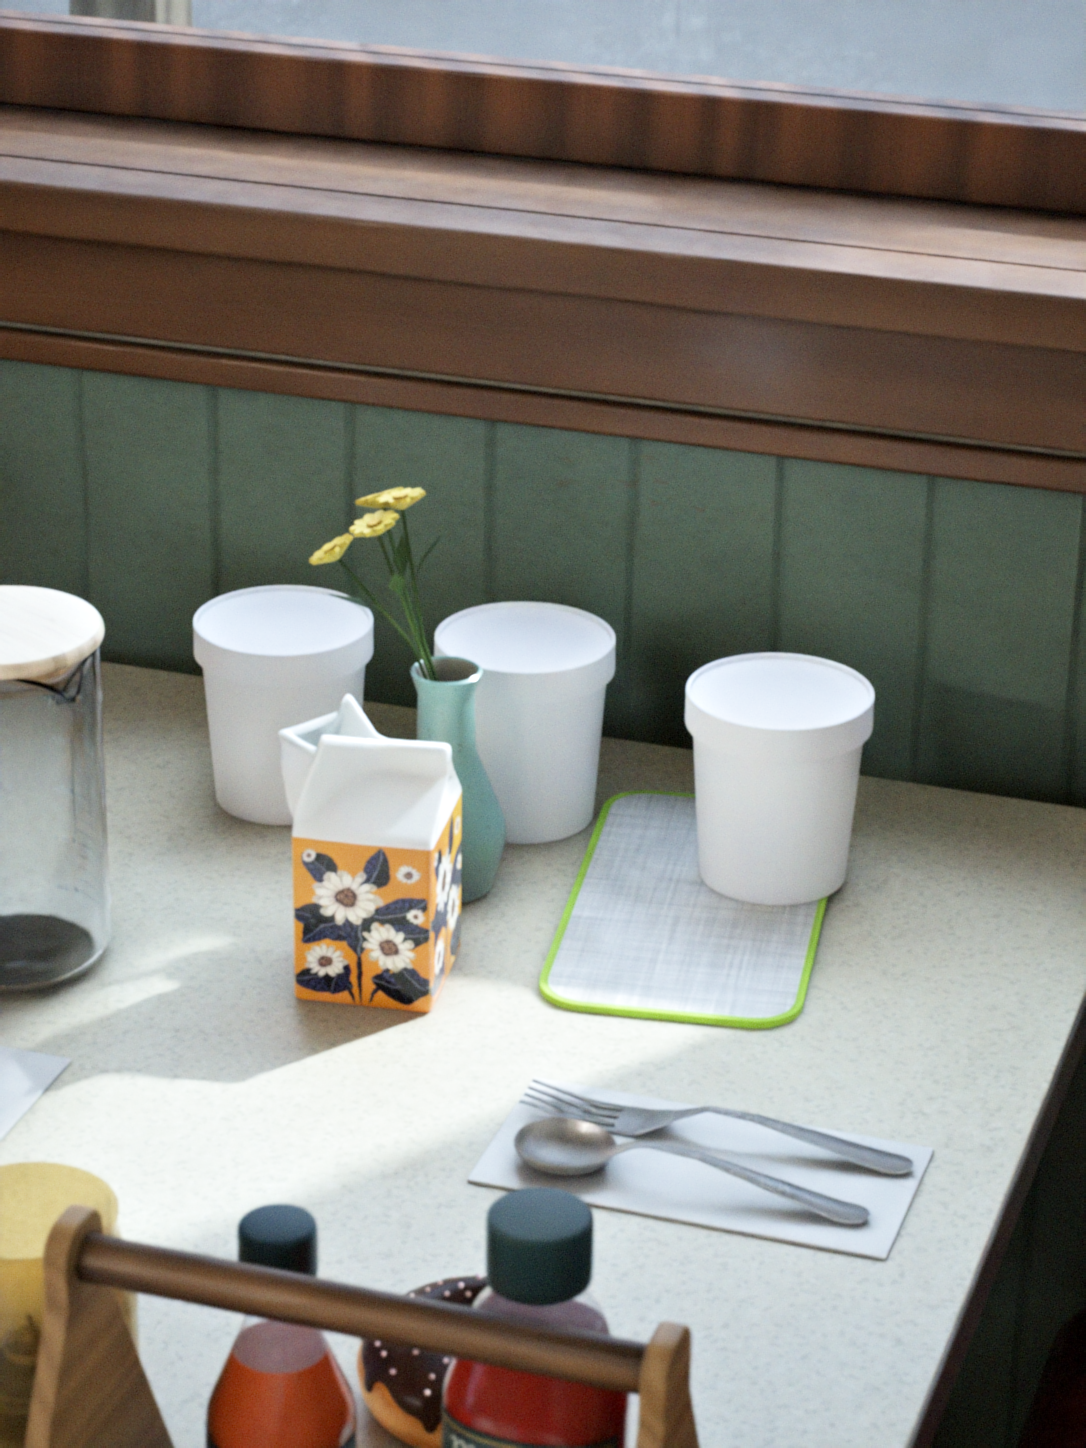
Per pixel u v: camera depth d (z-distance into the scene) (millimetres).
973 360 1985
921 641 2075
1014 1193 1673
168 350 2146
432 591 2163
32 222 2095
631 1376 1206
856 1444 1483
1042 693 2062
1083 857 1978
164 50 2191
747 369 2030
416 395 2103
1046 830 2008
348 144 2169
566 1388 1261
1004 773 2090
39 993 1823
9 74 2232
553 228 2015
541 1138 1688
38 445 2210
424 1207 1644
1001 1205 1653
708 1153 1686
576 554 2122
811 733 1860
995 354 1979
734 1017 1801
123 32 2210
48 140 2169
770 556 2082
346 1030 1792
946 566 2050
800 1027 1801
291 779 1780
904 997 1830
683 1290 1585
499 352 2074
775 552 2081
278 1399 1302
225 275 2111
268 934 1884
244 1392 1306
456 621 2000
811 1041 1788
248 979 1839
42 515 2230
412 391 2102
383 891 1783
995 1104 1734
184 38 2199
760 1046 1783
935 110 2066
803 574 2080
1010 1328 2242
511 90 2130
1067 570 2027
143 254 2123
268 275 2102
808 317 1965
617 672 2145
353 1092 1737
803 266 1957
